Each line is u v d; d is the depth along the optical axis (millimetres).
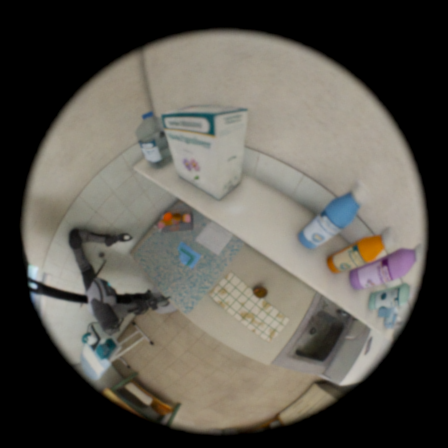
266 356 484
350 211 141
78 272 388
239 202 355
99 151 284
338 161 184
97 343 332
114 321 220
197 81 184
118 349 431
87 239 373
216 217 333
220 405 531
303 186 311
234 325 599
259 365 974
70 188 231
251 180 400
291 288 687
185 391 684
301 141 219
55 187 144
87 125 144
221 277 734
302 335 524
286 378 773
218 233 859
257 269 753
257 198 363
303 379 680
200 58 95
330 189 255
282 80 106
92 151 251
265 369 927
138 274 1009
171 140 267
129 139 382
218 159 235
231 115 166
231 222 326
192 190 379
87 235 373
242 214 337
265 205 352
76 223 325
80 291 408
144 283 1167
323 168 230
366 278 170
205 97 237
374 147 79
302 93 112
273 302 655
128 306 343
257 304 653
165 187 398
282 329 567
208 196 366
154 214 853
